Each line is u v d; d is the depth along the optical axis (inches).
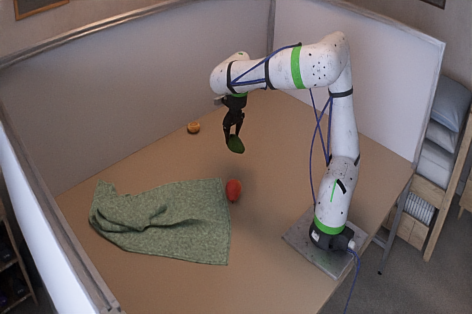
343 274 52.11
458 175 78.32
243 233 57.94
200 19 74.39
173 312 46.32
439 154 84.64
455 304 80.59
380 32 71.54
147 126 73.59
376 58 74.25
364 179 69.77
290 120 85.63
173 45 71.47
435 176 85.00
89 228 56.55
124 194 63.41
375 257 93.69
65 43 53.70
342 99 52.88
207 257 53.65
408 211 93.65
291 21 87.86
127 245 54.05
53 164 59.24
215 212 61.02
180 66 74.85
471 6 93.18
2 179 72.55
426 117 68.62
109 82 63.04
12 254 68.60
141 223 56.36
